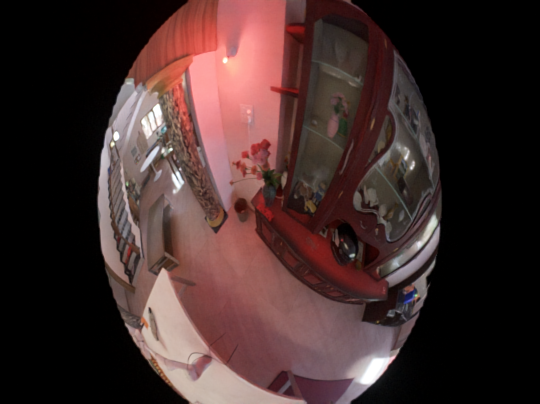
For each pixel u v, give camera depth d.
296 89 0.545
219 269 1.356
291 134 0.978
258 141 0.919
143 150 1.770
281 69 0.443
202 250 1.457
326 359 0.622
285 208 1.055
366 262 0.755
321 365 0.577
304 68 0.321
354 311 0.956
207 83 0.635
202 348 0.358
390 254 0.412
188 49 0.241
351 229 0.741
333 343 0.759
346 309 1.017
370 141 0.307
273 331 0.980
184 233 1.546
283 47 0.338
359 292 0.649
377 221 0.450
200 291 1.135
